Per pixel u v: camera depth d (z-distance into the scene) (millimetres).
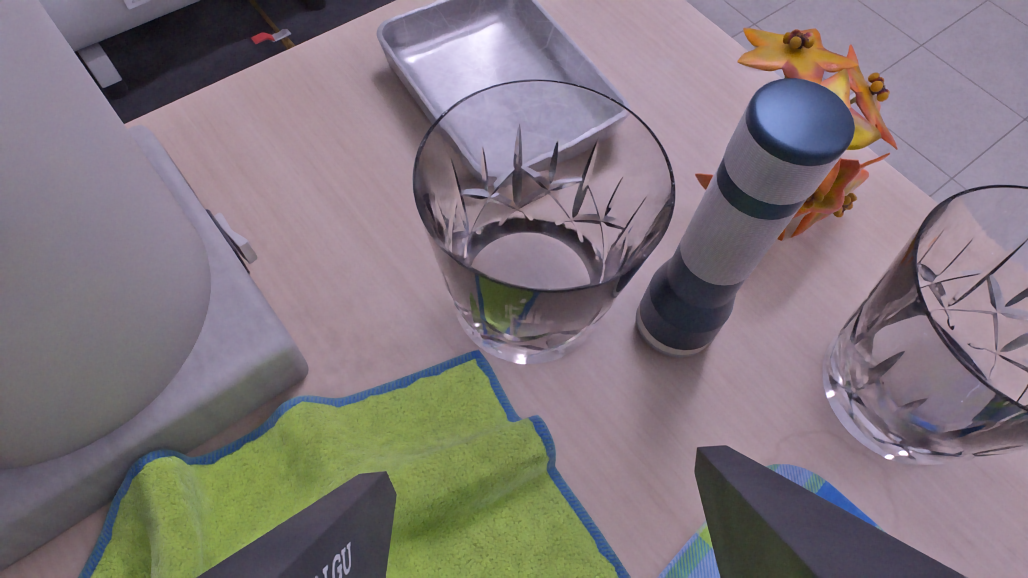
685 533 245
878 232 312
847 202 289
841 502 249
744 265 215
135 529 226
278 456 244
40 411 188
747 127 174
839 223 313
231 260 250
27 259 154
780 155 169
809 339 284
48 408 189
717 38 367
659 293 254
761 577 103
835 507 101
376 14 363
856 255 305
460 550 236
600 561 236
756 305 290
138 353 205
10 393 175
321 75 340
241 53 1404
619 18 371
